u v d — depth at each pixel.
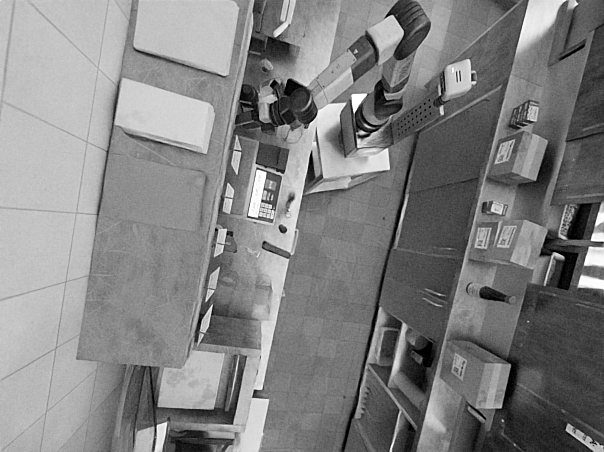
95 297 0.532
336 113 1.288
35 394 0.446
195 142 0.499
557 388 0.989
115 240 0.528
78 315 0.520
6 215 0.335
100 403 0.681
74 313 0.506
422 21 0.541
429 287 1.558
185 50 0.506
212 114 0.519
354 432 2.103
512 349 1.180
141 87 0.473
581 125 1.082
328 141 1.295
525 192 1.282
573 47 1.191
